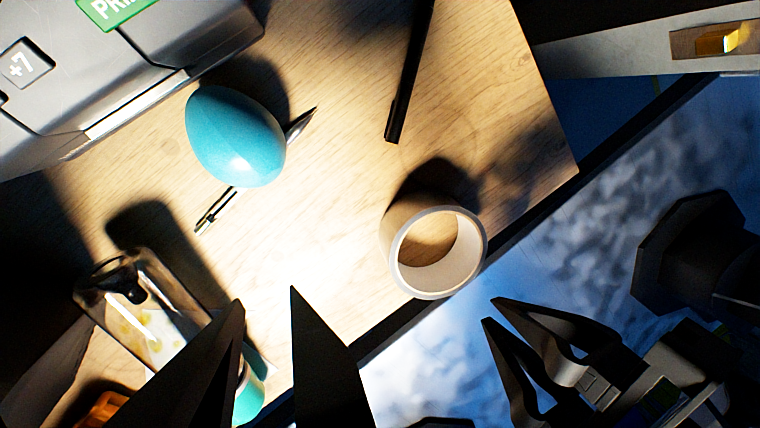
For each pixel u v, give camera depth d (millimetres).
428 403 468
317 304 322
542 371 230
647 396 1886
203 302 292
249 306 304
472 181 319
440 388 464
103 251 256
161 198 254
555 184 346
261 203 276
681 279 455
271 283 302
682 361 138
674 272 463
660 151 420
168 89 182
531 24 533
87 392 292
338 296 325
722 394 196
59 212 239
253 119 207
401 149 291
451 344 440
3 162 147
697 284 435
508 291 433
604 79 1334
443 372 454
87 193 240
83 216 244
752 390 200
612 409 165
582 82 1313
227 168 206
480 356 462
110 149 235
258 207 276
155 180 249
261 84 246
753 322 410
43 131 147
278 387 344
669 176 439
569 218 418
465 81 285
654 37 253
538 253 424
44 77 136
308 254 302
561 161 338
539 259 428
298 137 258
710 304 427
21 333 200
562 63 357
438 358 442
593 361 174
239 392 282
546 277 442
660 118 412
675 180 444
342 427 82
